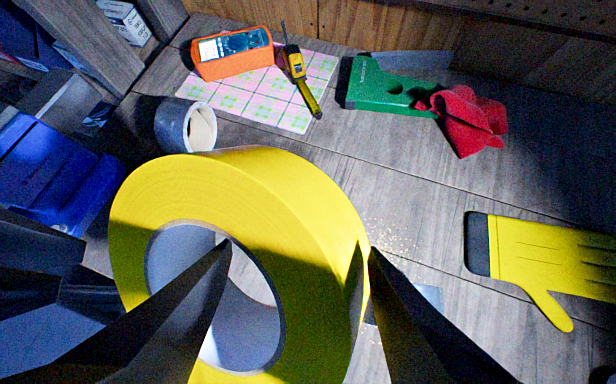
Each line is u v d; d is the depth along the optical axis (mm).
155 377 66
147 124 487
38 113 305
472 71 514
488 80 497
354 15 499
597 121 452
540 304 339
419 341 71
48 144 307
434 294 274
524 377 315
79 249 111
